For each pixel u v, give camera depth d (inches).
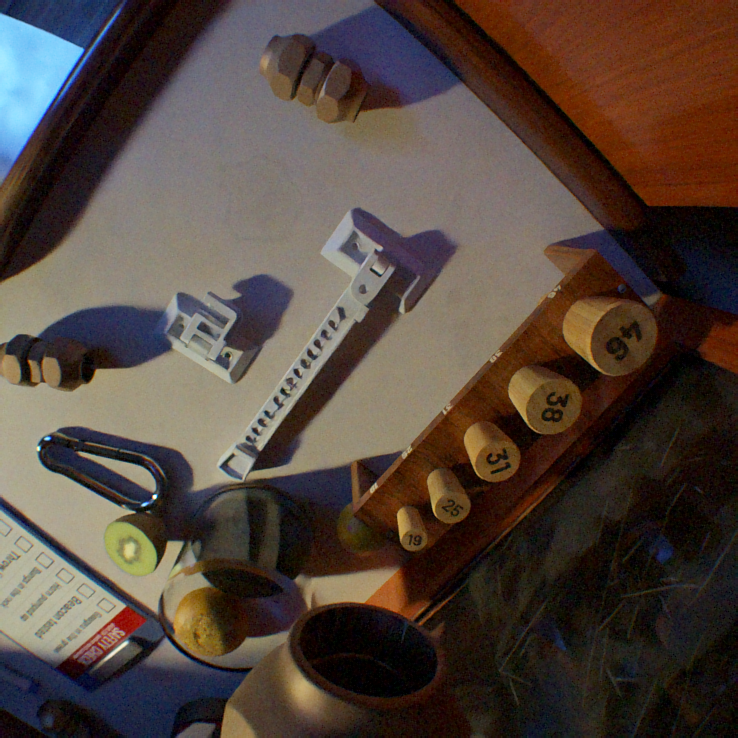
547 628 15.13
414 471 12.68
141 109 12.01
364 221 13.20
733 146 7.92
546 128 11.71
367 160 12.83
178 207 12.85
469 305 14.24
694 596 11.72
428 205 13.29
